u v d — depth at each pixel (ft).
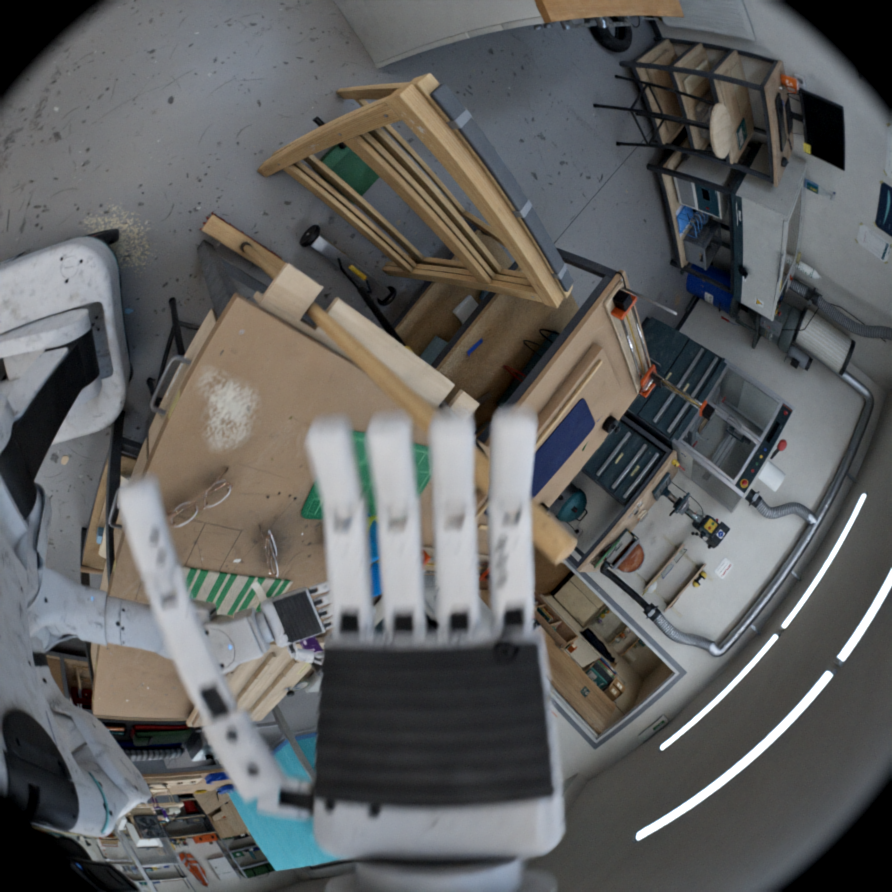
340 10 2.165
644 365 4.656
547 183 5.270
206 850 9.905
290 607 1.810
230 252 3.525
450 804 0.265
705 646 7.830
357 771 0.287
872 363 6.153
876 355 5.793
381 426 0.406
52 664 3.661
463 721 0.331
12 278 1.374
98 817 0.417
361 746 0.311
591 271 3.588
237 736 0.301
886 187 2.163
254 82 2.408
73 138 1.551
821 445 7.548
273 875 10.800
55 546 3.640
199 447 1.823
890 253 3.261
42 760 0.346
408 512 0.460
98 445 3.609
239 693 3.181
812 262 6.132
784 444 6.963
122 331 2.564
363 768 0.294
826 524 6.945
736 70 2.983
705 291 9.519
